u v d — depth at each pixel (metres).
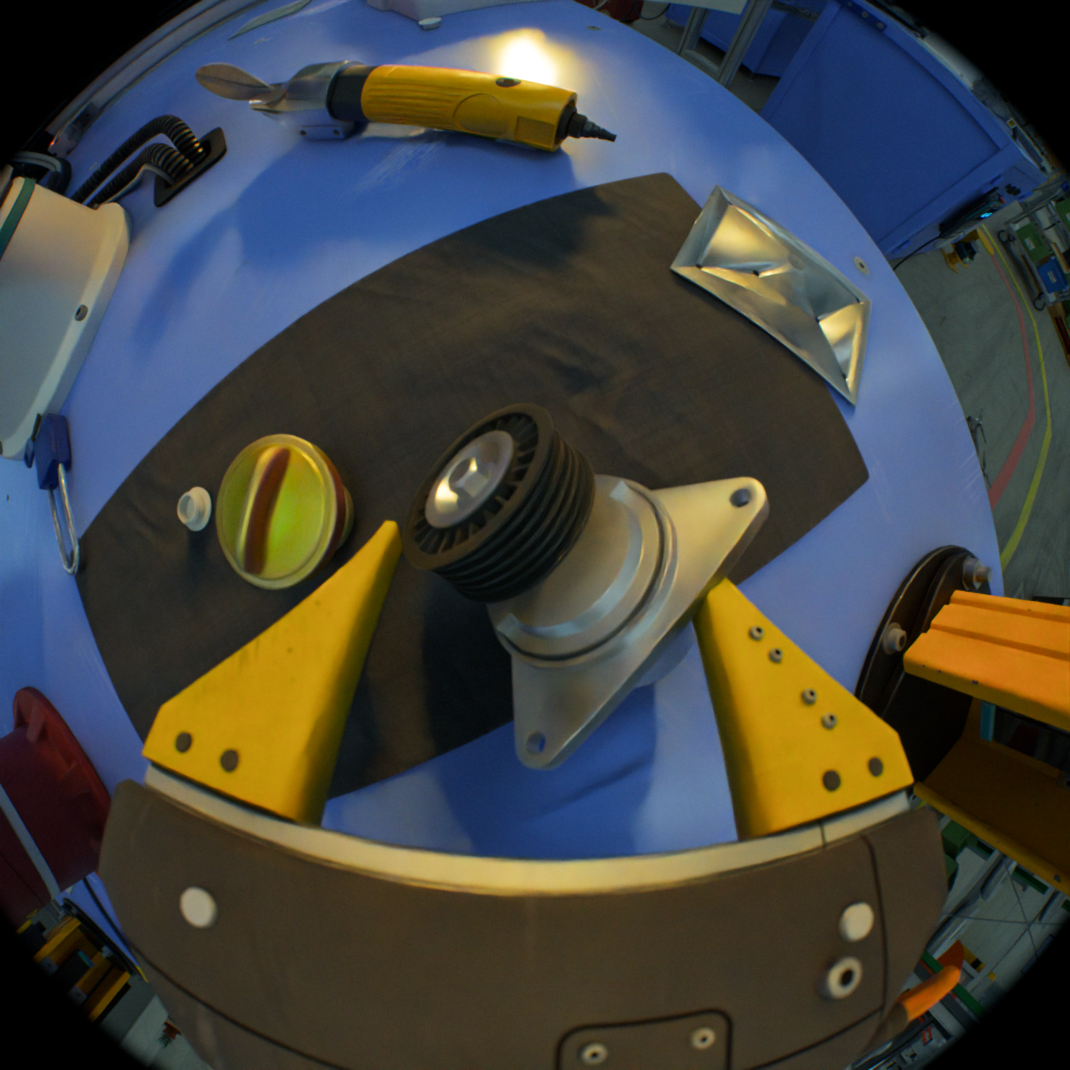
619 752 0.163
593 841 0.164
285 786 0.050
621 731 0.163
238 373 0.149
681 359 0.158
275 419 0.151
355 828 0.160
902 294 0.164
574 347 0.156
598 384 0.157
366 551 0.096
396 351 0.153
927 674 0.135
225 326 0.149
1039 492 1.096
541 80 0.150
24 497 0.141
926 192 0.501
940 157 0.361
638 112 0.154
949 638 0.135
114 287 0.140
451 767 0.160
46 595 0.145
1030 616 0.093
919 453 0.167
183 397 0.149
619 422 0.158
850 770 0.052
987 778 0.115
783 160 0.158
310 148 0.146
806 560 0.164
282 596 0.154
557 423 0.156
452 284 0.153
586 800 0.163
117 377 0.145
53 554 0.145
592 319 0.156
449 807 0.161
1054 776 0.068
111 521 0.147
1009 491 1.072
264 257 0.149
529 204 0.153
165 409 0.149
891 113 0.379
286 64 0.136
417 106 0.119
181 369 0.149
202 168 0.137
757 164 0.158
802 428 0.161
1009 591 1.088
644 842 0.166
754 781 0.057
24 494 0.141
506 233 0.153
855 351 0.161
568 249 0.154
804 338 0.158
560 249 0.154
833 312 0.159
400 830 0.160
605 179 0.155
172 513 0.150
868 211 0.760
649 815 0.165
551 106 0.115
